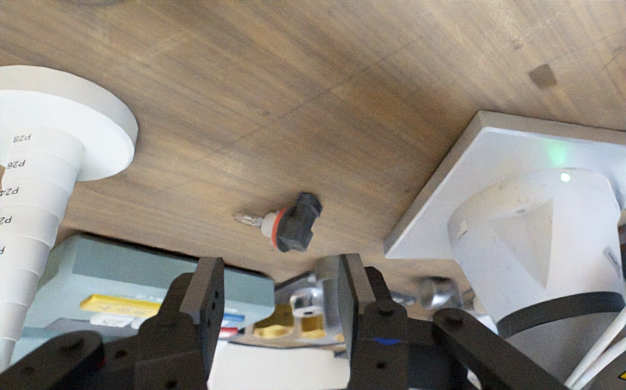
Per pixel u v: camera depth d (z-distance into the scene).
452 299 0.496
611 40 0.236
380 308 0.124
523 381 0.103
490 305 0.318
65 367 0.095
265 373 0.643
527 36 0.225
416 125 0.272
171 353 0.102
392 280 0.495
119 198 0.290
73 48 0.193
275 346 0.675
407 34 0.213
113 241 0.329
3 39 0.185
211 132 0.250
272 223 0.305
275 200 0.320
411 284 0.516
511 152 0.283
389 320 0.122
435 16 0.207
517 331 0.294
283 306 0.486
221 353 0.604
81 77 0.206
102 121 0.208
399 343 0.104
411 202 0.352
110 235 0.327
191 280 0.135
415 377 0.124
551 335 0.277
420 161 0.305
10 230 0.182
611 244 0.302
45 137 0.203
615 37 0.235
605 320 0.277
